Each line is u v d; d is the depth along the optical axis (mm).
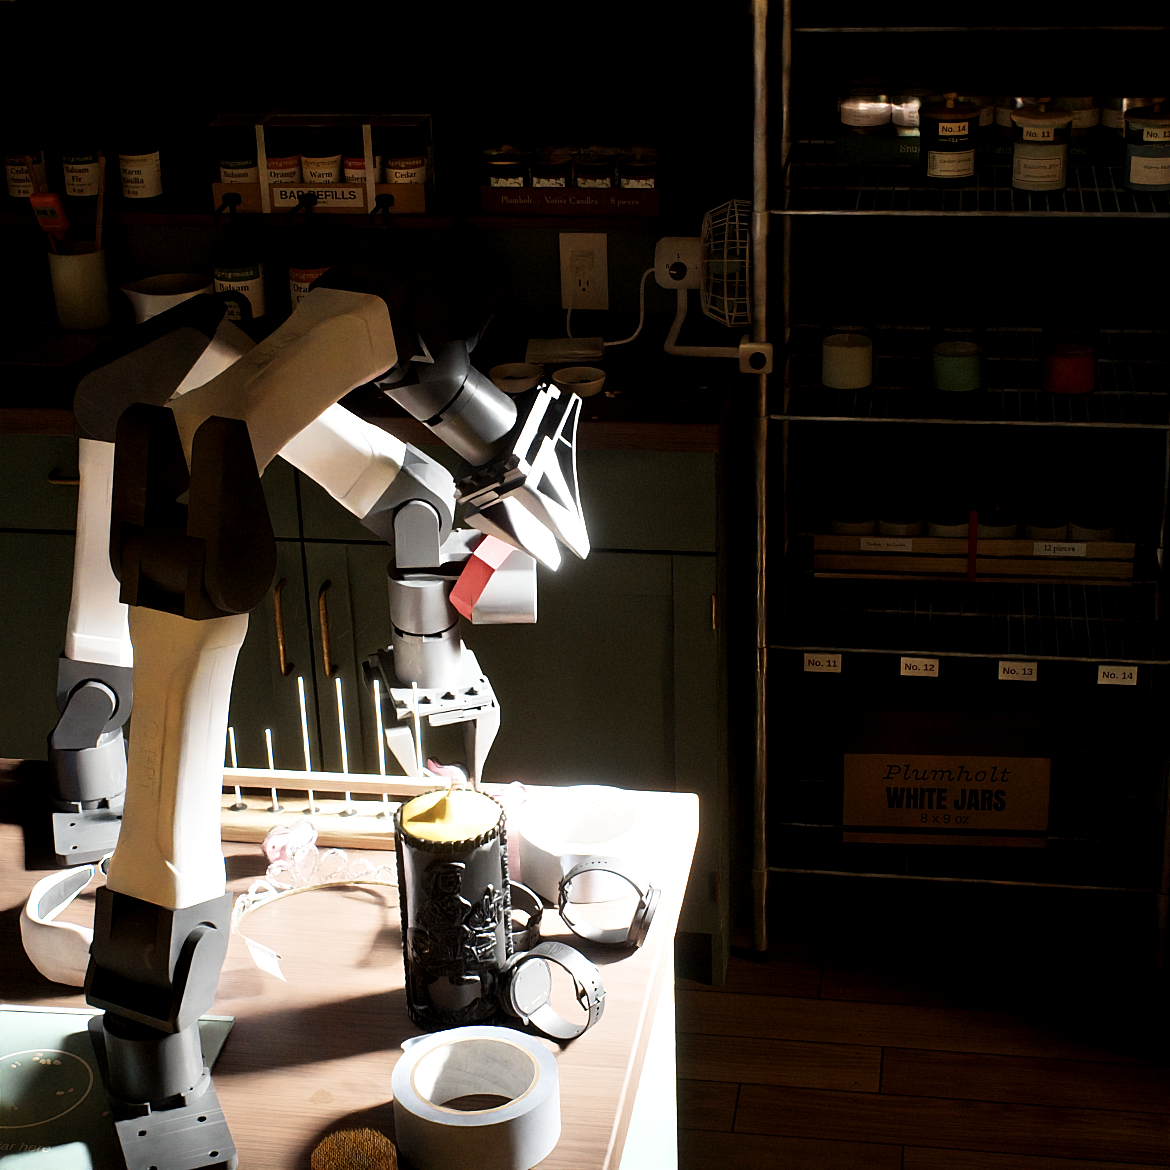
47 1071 1555
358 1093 1525
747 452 3329
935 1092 3007
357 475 1759
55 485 3083
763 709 3145
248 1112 1510
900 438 3446
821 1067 3067
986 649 3563
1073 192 3253
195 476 1402
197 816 1465
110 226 3358
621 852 1731
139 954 1462
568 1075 1536
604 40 3278
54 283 3283
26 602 3174
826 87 3252
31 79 3447
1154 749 3584
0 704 3250
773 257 3366
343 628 3097
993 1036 3120
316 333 1504
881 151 3074
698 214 3217
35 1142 1482
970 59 3202
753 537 3047
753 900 3279
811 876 3532
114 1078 1492
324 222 3287
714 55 3260
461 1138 1420
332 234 3305
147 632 1440
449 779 1808
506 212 3249
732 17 3234
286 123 3263
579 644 3056
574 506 1683
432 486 1769
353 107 3357
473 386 1638
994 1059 3071
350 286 1566
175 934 1451
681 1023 3173
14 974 1675
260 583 1445
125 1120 1482
